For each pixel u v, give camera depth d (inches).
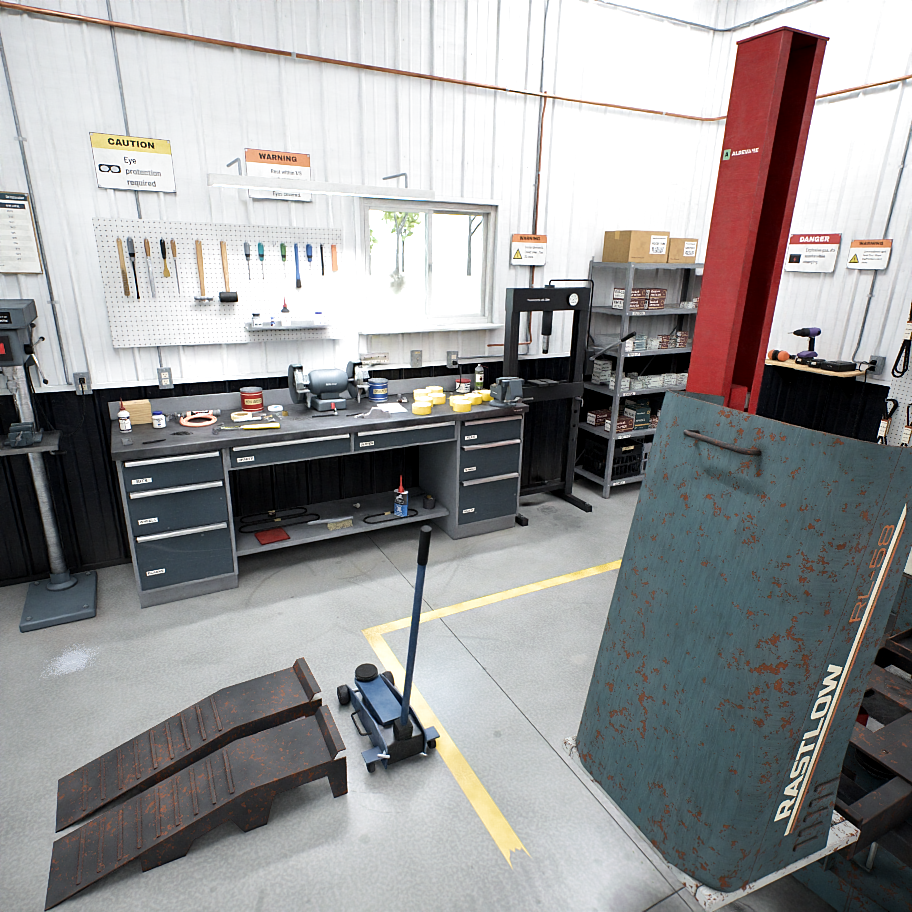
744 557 38.46
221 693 95.84
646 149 183.29
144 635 120.59
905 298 150.57
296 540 143.83
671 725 42.91
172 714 100.61
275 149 136.98
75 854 76.77
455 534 162.32
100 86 119.92
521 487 198.03
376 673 103.38
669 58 177.69
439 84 149.58
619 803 46.90
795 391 178.06
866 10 150.51
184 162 129.78
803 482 35.77
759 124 109.17
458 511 159.29
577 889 74.63
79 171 122.15
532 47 157.81
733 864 40.85
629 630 46.52
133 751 89.50
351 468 168.41
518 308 161.62
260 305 143.59
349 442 138.98
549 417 195.84
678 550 42.82
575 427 183.65
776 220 120.62
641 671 45.38
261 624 124.73
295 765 82.81
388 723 92.68
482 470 158.84
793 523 36.29
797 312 174.50
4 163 116.70
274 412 145.74
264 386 150.56
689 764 41.54
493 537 164.84
